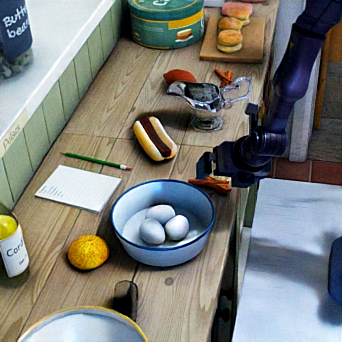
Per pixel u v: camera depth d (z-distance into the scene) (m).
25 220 1.203
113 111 1.498
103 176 1.290
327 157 2.775
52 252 1.132
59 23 0.836
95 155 1.361
